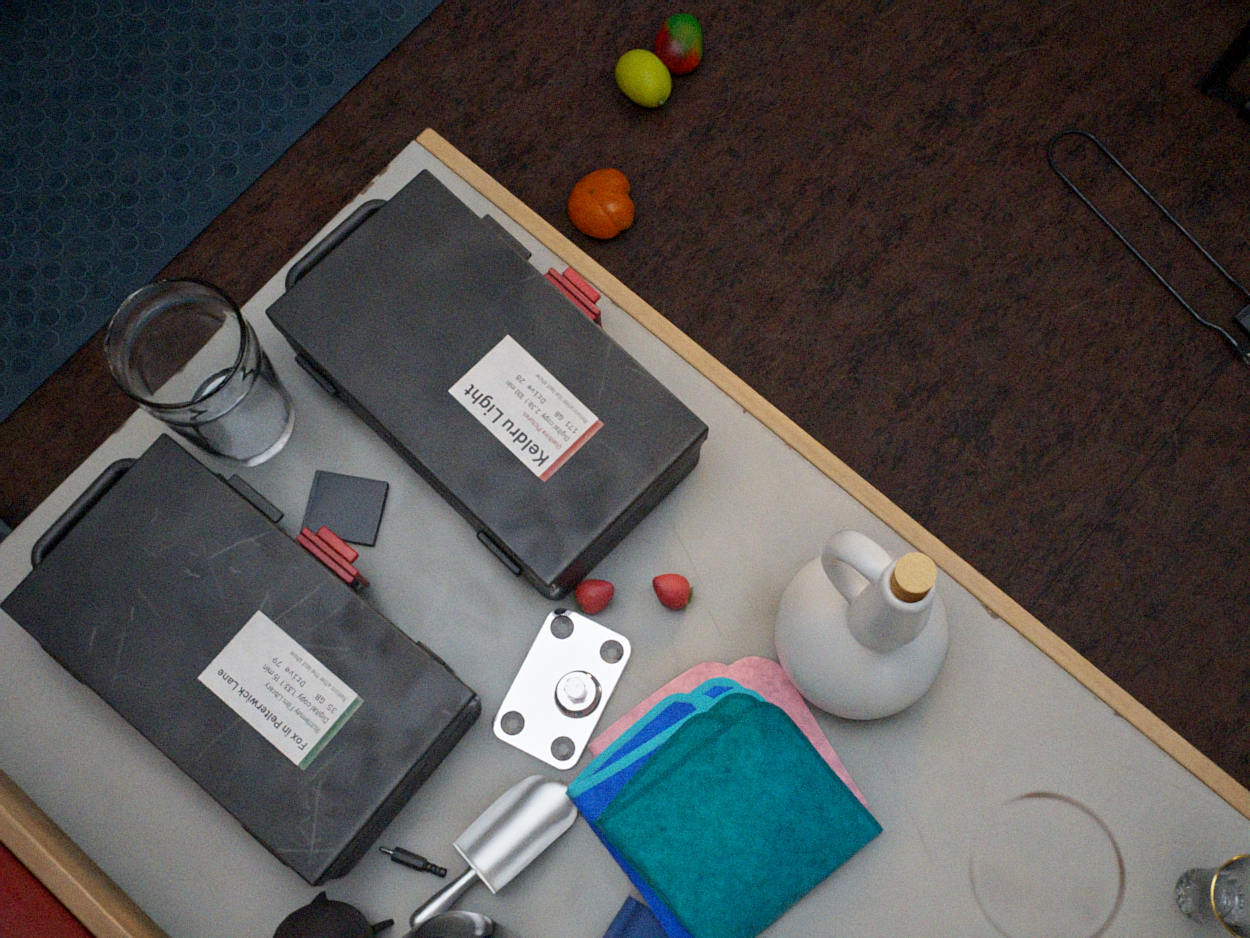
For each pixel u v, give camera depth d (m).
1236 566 1.857
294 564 0.864
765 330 1.948
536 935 0.875
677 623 0.928
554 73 2.057
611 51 2.067
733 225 1.991
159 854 0.888
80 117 2.031
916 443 1.903
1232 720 1.803
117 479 0.927
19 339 1.938
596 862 0.886
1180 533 1.869
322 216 1.995
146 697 0.842
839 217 1.994
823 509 0.948
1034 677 0.918
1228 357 1.936
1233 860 0.809
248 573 0.863
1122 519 1.874
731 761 0.872
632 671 0.919
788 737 0.886
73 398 1.922
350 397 0.901
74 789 0.899
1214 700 1.809
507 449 0.884
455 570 0.937
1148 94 2.047
